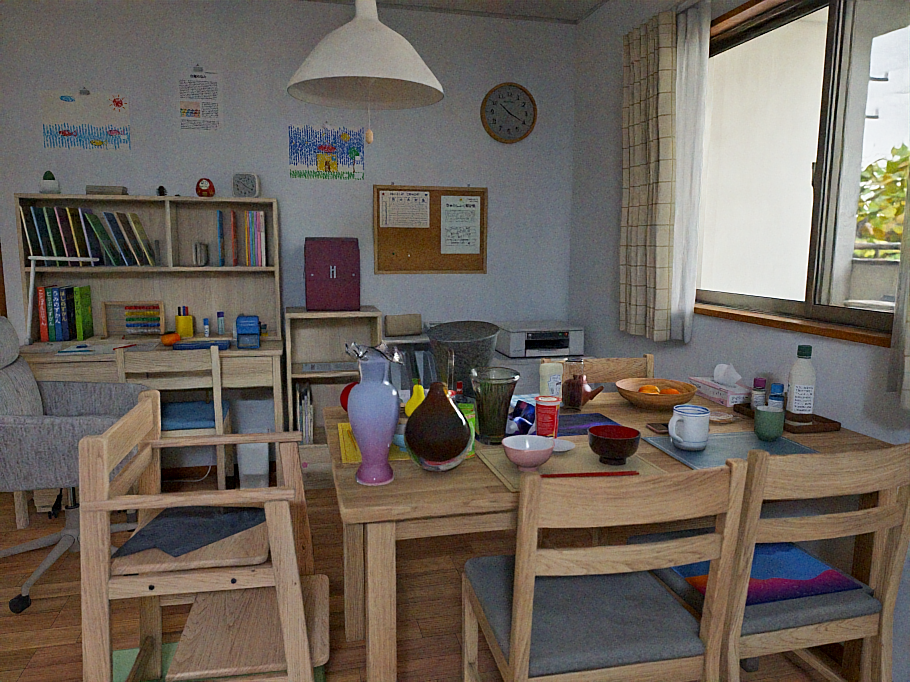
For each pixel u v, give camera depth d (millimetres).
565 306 3865
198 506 1733
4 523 2922
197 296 3364
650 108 2629
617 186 3245
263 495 1416
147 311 3218
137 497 1378
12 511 3052
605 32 3319
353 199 3498
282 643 1582
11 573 2483
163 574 1418
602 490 1175
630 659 1301
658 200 2603
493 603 1464
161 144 3247
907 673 1759
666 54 2527
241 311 3425
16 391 2383
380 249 3555
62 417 2172
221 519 1616
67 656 1990
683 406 1682
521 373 3400
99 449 1345
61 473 2209
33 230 3045
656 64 2568
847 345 1922
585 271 3627
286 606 1465
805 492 1322
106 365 2853
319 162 3427
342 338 3566
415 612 2243
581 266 3675
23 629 2126
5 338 2337
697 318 2634
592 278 3545
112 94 3163
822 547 2035
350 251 3236
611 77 3272
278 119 3355
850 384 1915
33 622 2166
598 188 3445
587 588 1530
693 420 1606
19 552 2443
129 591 1400
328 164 3439
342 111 3421
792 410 1821
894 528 1453
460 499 1318
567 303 3865
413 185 3560
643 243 2785
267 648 1563
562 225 3789
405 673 1924
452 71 3521
